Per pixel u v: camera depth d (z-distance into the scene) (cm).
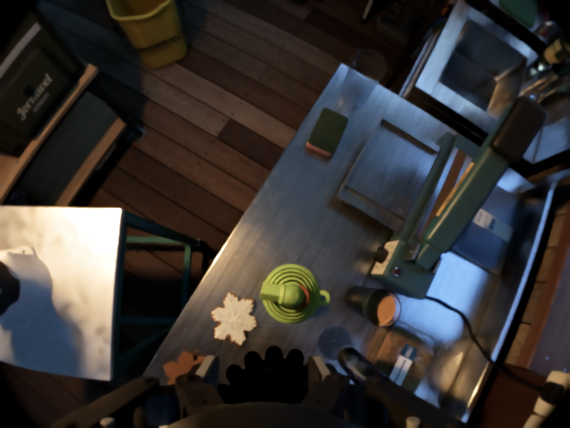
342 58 172.3
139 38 135.1
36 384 125.3
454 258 62.8
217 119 158.9
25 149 93.1
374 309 47.7
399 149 61.1
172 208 147.9
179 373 53.5
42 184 128.3
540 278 58.3
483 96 89.6
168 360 54.7
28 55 74.0
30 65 75.1
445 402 56.3
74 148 132.8
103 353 57.2
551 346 48.6
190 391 10.3
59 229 61.2
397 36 170.9
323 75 169.0
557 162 69.9
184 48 158.9
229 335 56.0
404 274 53.5
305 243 61.0
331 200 63.2
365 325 58.8
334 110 67.4
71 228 61.5
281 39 171.8
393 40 175.2
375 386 12.2
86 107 137.2
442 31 77.5
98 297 59.3
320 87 167.3
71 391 126.8
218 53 166.9
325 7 179.3
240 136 158.0
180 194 149.6
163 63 159.6
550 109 73.4
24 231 60.4
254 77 165.4
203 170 152.8
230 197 151.2
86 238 61.4
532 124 41.6
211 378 14.7
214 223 148.1
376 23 179.9
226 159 154.9
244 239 60.3
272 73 166.8
